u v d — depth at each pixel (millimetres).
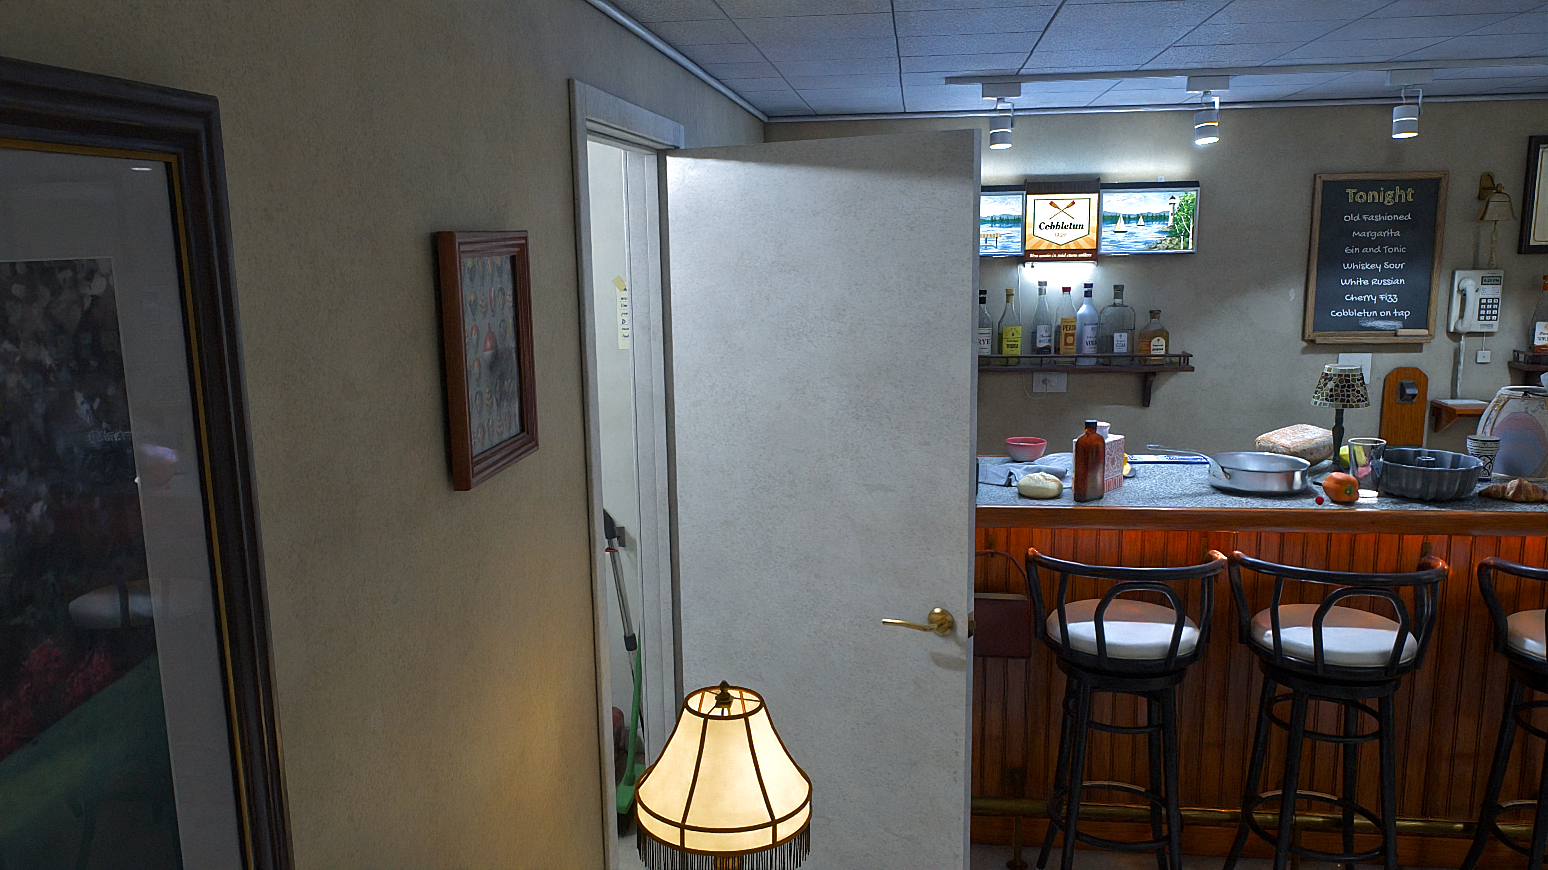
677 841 1696
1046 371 4353
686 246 2805
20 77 722
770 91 3645
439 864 1453
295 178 1106
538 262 1819
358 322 1233
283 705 1091
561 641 1950
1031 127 4346
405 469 1349
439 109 1438
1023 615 3158
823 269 2590
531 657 1798
